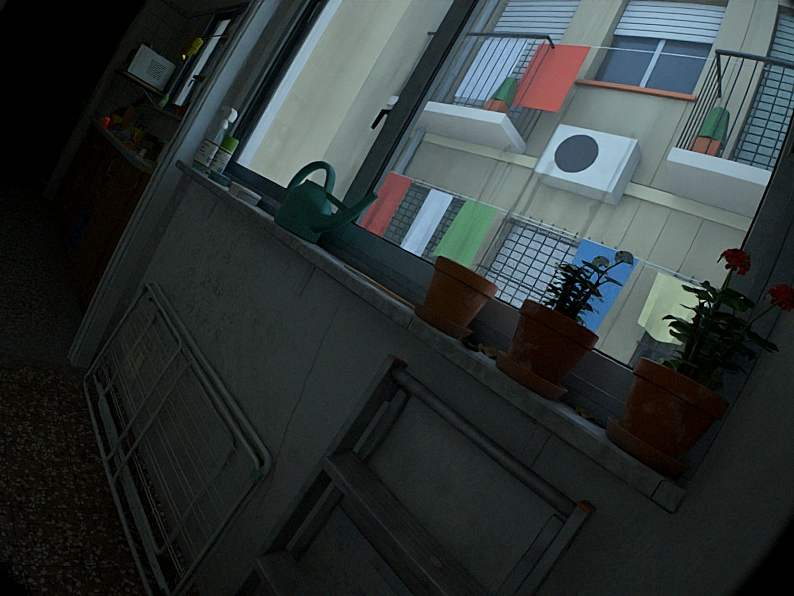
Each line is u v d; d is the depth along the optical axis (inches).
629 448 18.15
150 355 59.05
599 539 21.26
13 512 36.55
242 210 45.15
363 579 28.78
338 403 35.39
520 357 22.90
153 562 39.84
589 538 21.57
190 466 45.30
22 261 88.84
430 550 23.88
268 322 44.59
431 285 28.07
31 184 146.81
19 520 36.21
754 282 20.23
